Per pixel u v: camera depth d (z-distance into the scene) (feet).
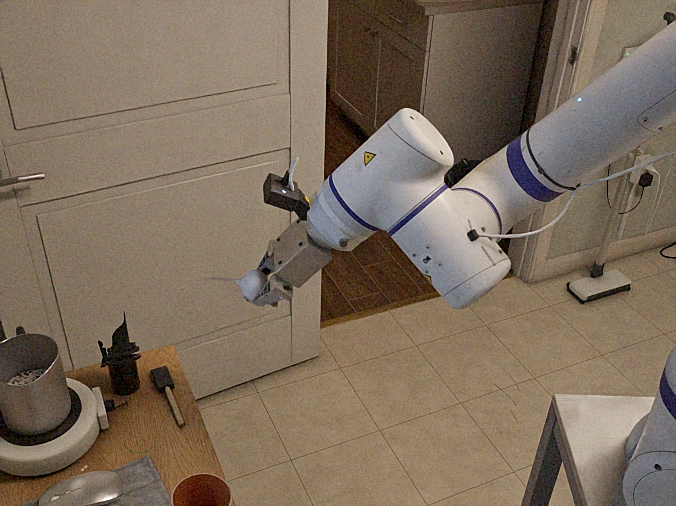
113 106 5.678
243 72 6.084
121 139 5.848
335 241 3.146
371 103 12.265
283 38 6.122
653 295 9.670
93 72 5.462
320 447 7.401
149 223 6.394
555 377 8.340
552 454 4.167
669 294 9.699
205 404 7.828
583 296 9.401
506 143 11.914
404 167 2.963
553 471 4.254
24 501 3.376
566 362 8.551
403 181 2.991
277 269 3.293
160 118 5.923
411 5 10.233
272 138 6.565
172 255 6.695
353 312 9.180
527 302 9.461
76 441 3.493
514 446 7.491
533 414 7.862
